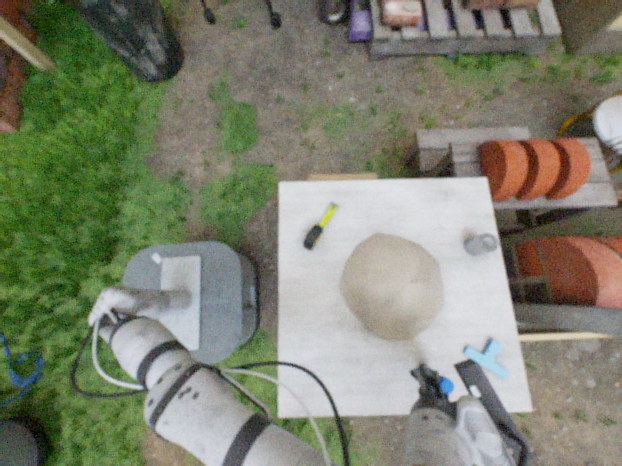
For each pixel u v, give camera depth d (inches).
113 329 18.49
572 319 19.25
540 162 28.39
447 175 51.97
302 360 20.59
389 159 52.72
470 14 54.28
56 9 59.14
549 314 21.10
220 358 33.19
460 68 58.07
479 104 55.84
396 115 55.27
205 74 57.82
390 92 56.63
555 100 56.01
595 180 32.35
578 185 29.38
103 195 48.27
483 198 23.75
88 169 50.51
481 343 20.84
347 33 60.50
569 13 58.19
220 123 53.91
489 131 44.11
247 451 9.35
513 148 28.86
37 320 45.63
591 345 44.45
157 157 53.03
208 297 34.98
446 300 21.64
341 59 58.76
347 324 21.22
